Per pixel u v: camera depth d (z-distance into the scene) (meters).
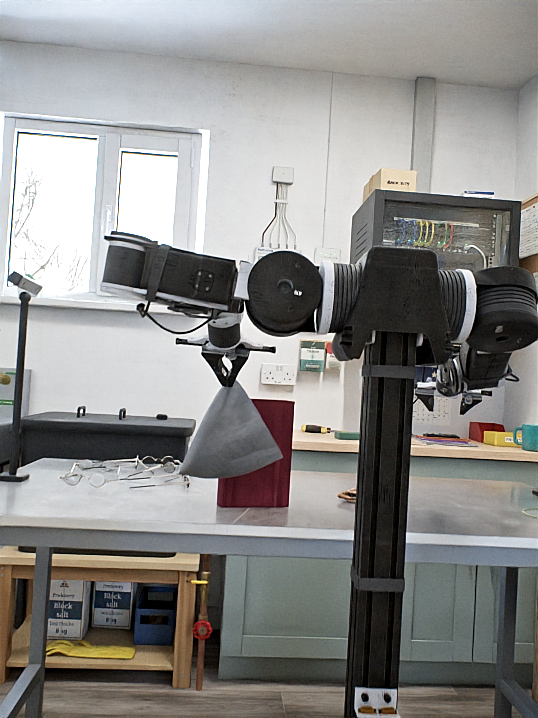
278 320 0.860
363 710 0.855
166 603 2.630
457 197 2.440
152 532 1.175
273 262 0.871
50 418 2.274
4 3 2.451
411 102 2.865
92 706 2.054
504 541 1.207
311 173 2.821
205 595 2.083
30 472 1.627
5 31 2.656
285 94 2.819
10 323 2.704
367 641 0.886
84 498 1.339
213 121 2.791
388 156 2.851
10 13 2.518
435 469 2.309
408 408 0.887
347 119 2.839
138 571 2.212
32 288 1.540
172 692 2.175
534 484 2.337
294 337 2.800
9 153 2.764
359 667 0.876
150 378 2.746
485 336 0.903
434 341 0.866
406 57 2.676
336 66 2.786
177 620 2.212
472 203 2.444
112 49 2.753
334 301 0.868
